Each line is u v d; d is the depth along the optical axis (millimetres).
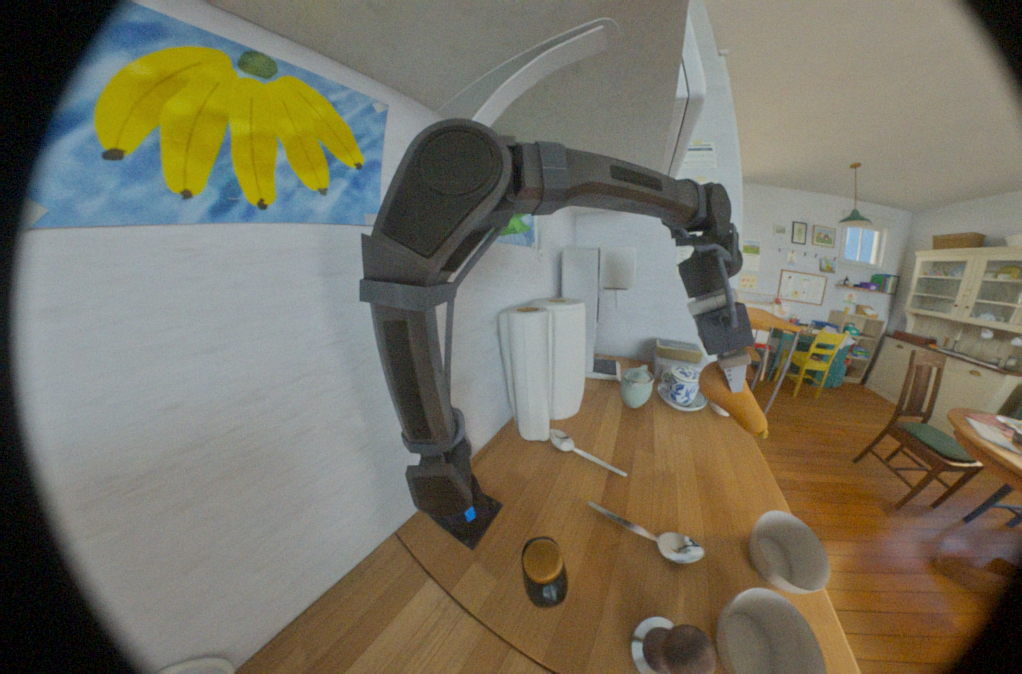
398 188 72
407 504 191
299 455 92
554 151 103
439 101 144
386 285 91
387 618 67
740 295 2074
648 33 67
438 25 60
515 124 208
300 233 91
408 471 122
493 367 363
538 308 329
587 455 319
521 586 127
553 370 390
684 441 322
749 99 576
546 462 316
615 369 612
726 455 262
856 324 1119
